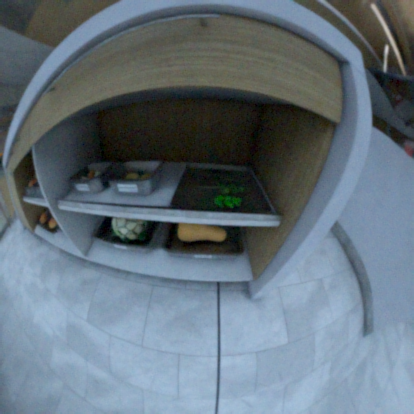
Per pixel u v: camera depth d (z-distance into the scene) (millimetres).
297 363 208
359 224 598
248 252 578
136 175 428
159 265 505
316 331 334
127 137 542
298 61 90
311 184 229
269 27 53
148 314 441
